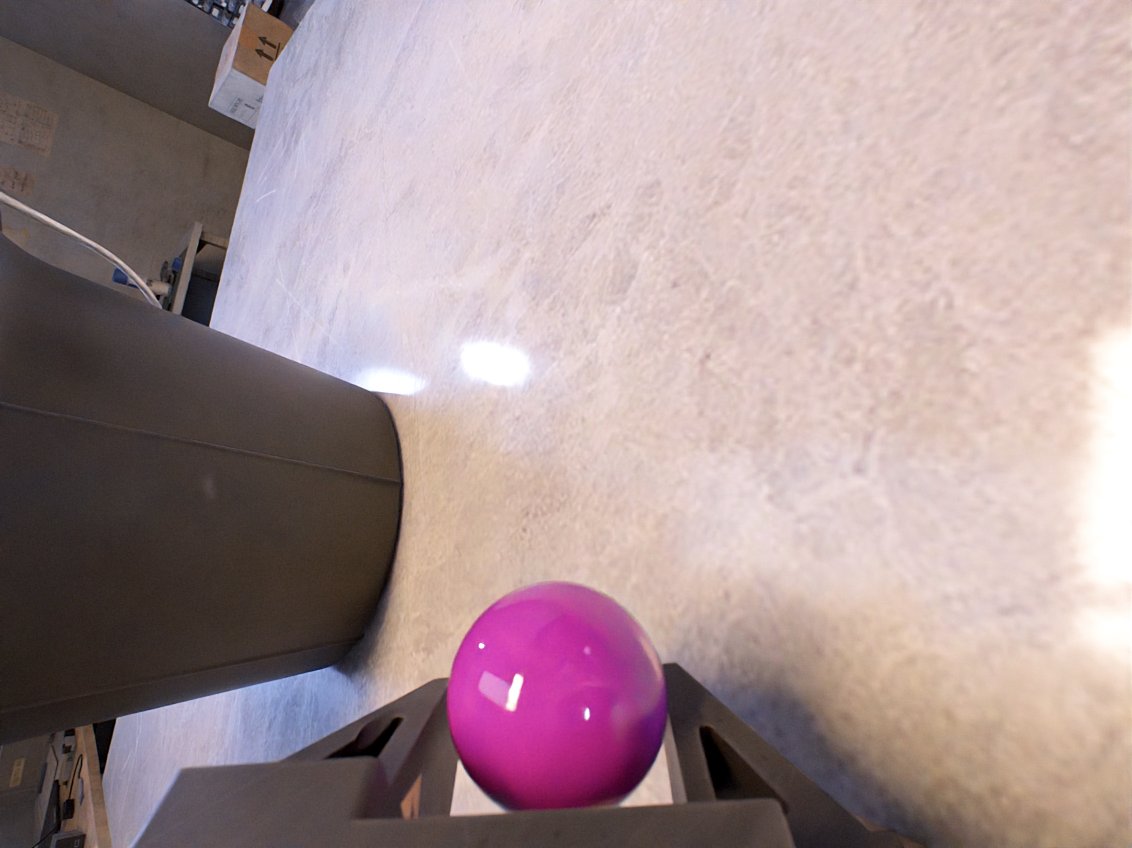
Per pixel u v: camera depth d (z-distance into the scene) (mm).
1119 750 127
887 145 192
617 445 255
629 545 239
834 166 205
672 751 114
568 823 74
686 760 106
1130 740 126
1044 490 145
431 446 373
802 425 195
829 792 167
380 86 595
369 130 593
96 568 258
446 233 418
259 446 320
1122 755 127
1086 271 148
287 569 324
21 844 2123
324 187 672
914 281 178
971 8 181
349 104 665
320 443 351
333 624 360
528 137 361
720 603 204
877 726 162
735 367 218
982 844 141
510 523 299
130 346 294
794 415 197
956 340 166
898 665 161
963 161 174
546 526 278
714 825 72
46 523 244
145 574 273
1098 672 132
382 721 112
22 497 239
